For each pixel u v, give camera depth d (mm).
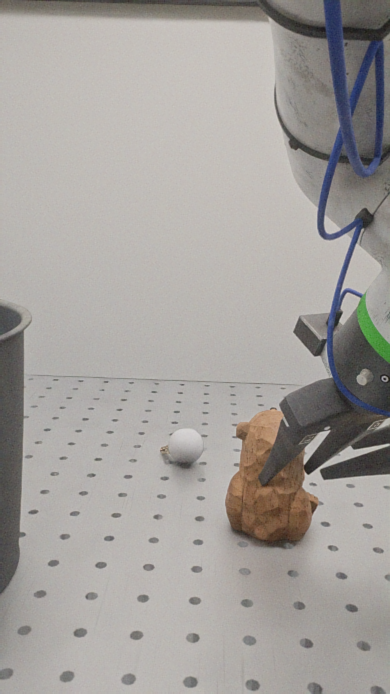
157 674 509
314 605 597
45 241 1180
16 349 558
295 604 602
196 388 1206
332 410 546
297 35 306
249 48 1078
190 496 794
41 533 703
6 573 611
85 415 1053
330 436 665
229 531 718
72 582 620
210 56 1083
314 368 1234
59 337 1232
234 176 1137
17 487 604
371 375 493
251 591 615
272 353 1228
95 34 1079
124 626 562
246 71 1088
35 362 1248
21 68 1098
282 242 1167
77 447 928
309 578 638
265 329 1215
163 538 700
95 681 500
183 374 1246
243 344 1225
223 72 1089
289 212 1152
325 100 351
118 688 494
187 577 633
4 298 1213
